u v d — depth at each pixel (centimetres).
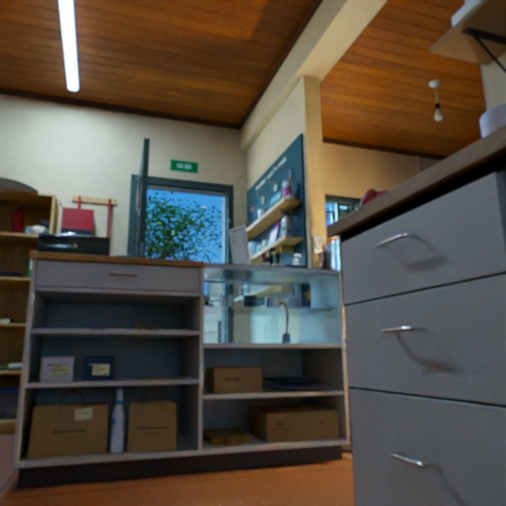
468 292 77.7
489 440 71.7
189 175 413.6
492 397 71.7
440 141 477.0
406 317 93.0
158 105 405.1
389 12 296.4
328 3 272.3
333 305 241.6
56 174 377.5
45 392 228.0
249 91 384.3
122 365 241.9
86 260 200.3
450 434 79.6
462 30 139.3
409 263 93.1
